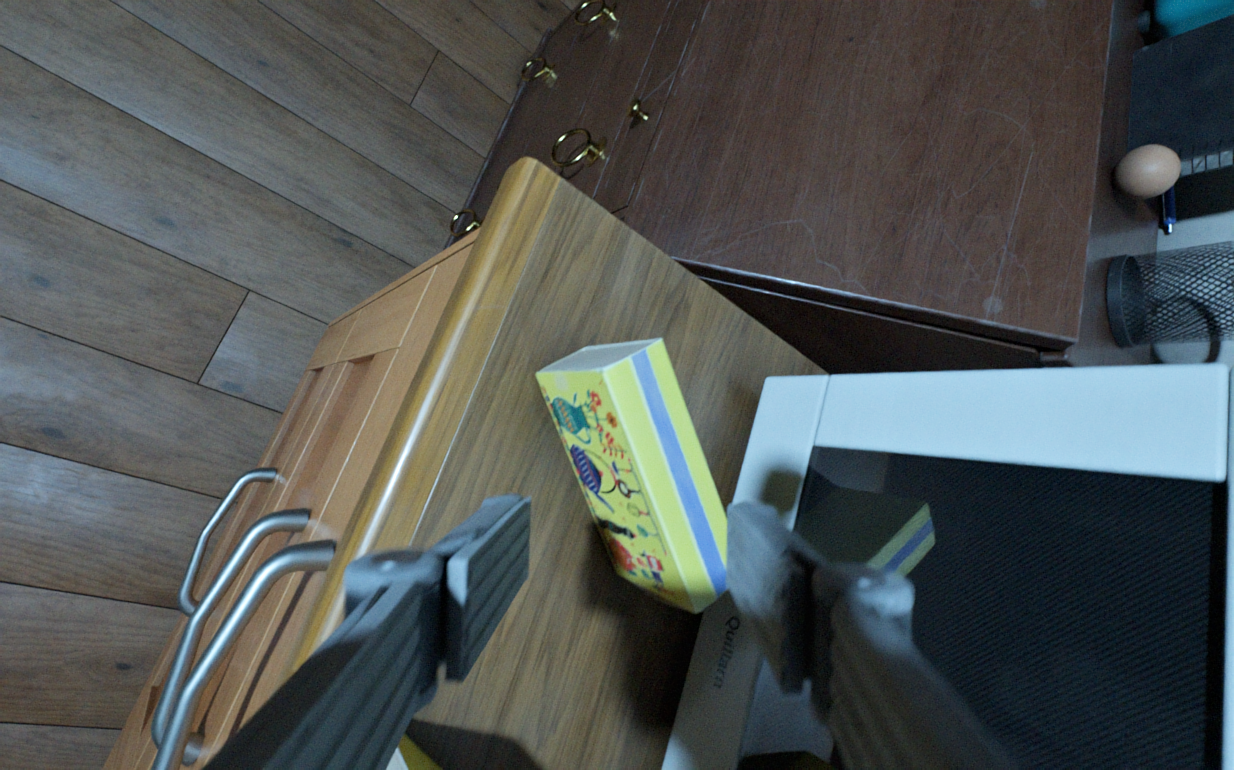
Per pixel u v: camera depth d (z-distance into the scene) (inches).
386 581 3.78
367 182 43.26
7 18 32.12
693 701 12.20
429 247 45.91
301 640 9.28
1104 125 19.23
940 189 17.94
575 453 11.35
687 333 13.84
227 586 15.30
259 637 14.96
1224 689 6.75
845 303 17.80
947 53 19.60
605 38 33.77
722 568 10.47
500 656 10.69
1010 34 19.42
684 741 11.96
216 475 37.09
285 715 2.30
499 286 10.95
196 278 36.83
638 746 12.52
